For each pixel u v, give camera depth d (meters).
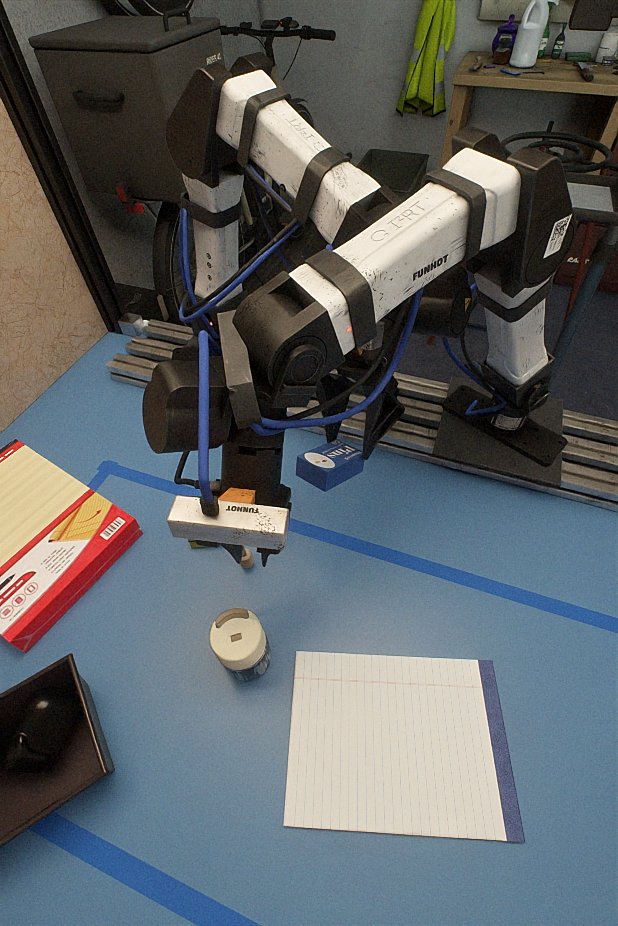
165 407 0.313
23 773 0.480
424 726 0.496
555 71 1.912
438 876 0.423
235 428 0.371
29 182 0.723
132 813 0.457
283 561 0.631
